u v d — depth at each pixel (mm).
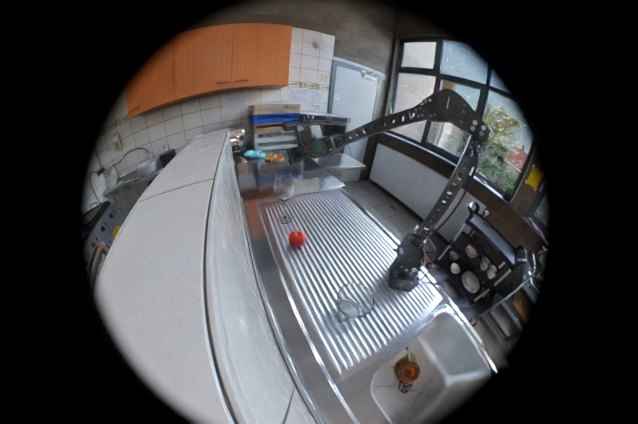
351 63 1560
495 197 1105
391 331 372
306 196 878
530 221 661
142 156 1149
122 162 985
